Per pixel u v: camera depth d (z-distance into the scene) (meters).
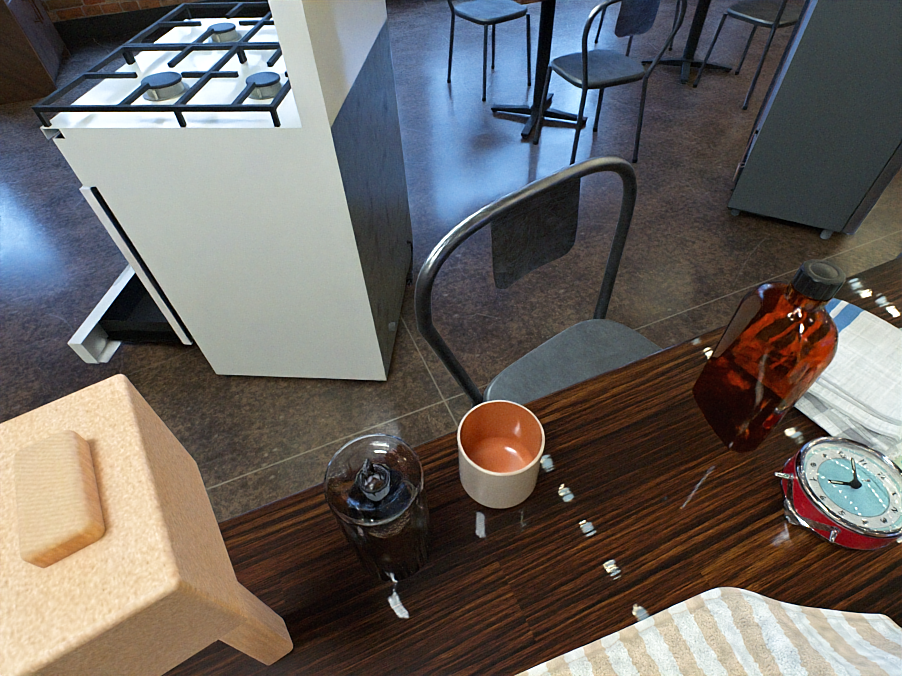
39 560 0.182
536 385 0.933
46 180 2.750
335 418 1.647
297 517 0.492
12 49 3.290
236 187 1.173
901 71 1.696
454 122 3.057
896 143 1.834
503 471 0.516
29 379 1.802
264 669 0.407
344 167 1.157
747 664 0.389
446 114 3.134
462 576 0.450
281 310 1.484
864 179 1.957
